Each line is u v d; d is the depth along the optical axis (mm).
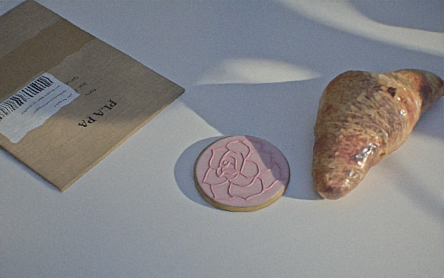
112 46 735
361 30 753
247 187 613
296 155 645
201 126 669
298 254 579
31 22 760
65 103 683
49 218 605
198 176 621
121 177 632
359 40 743
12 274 571
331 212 605
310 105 685
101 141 654
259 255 579
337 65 719
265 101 689
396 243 584
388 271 568
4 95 691
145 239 590
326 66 719
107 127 664
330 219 600
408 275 565
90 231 596
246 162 630
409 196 614
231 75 712
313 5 780
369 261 574
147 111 677
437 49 732
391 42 740
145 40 748
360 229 593
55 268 574
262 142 645
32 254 583
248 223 599
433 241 585
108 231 596
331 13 771
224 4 783
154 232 595
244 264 574
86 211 609
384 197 614
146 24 764
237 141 646
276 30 755
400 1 782
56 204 614
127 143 657
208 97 693
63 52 730
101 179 631
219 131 665
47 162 639
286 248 583
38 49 734
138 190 623
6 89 697
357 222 598
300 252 580
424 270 568
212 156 634
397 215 602
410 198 613
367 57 726
